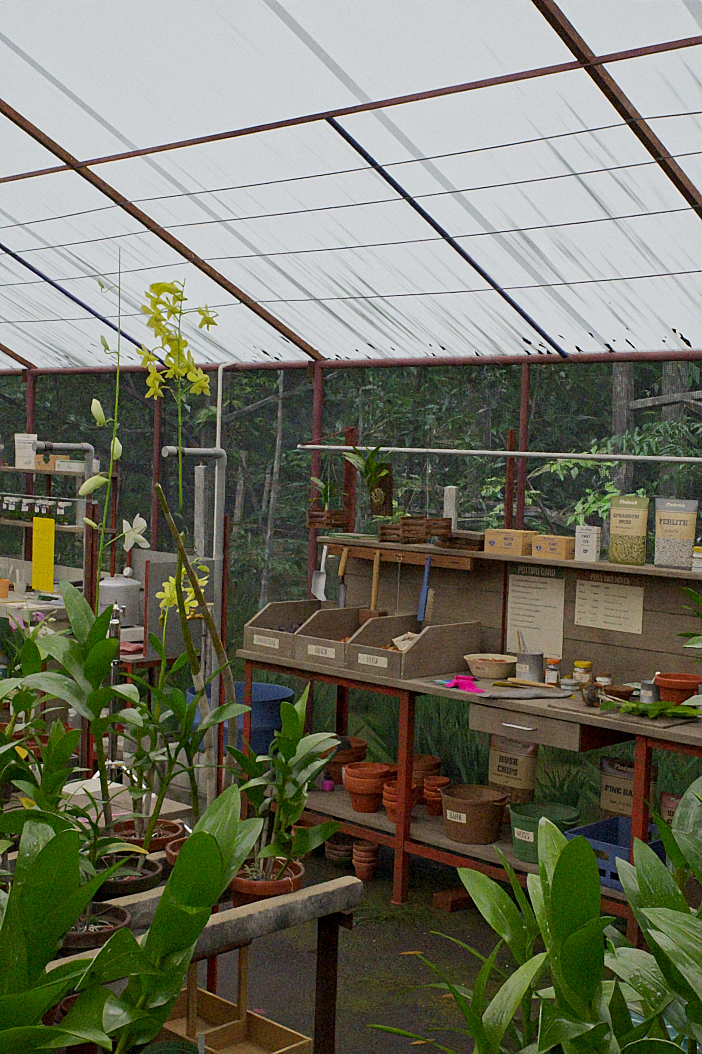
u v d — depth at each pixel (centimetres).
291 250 551.6
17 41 472.4
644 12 353.5
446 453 538.4
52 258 645.4
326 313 599.7
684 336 509.6
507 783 542.5
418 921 504.3
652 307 496.7
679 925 107.4
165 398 728.8
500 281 516.7
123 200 556.2
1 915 143.5
